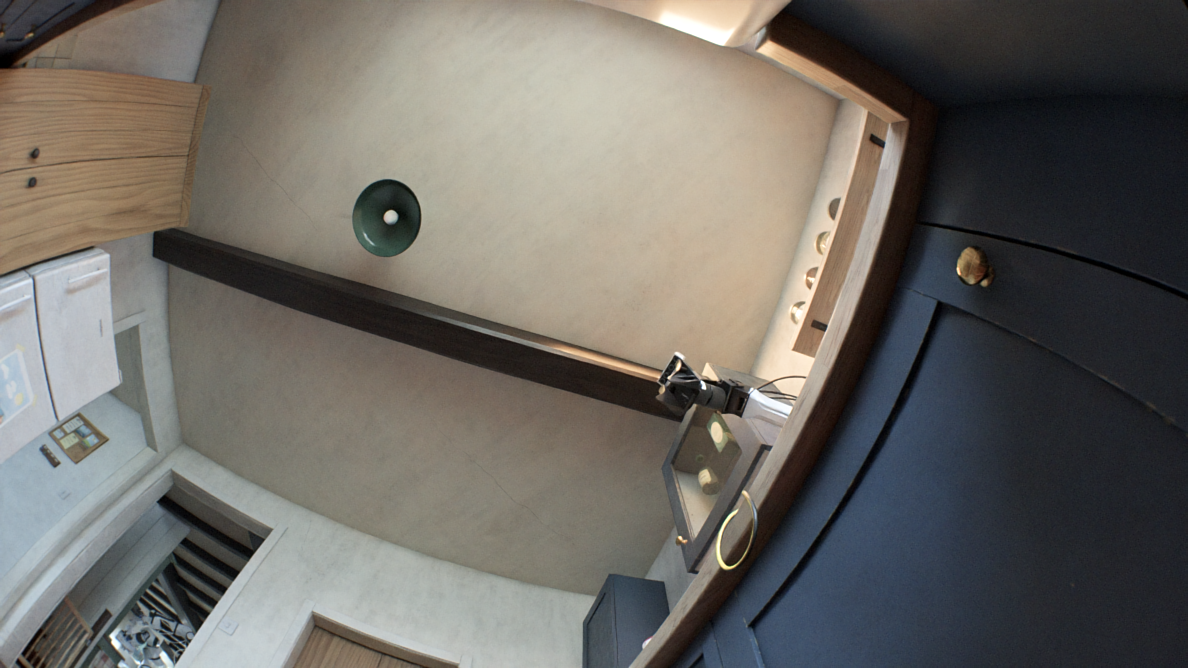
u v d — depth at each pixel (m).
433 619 1.857
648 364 1.875
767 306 1.788
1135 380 0.096
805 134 1.552
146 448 1.791
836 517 0.382
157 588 2.906
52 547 0.773
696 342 1.842
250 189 1.626
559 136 1.590
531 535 2.184
